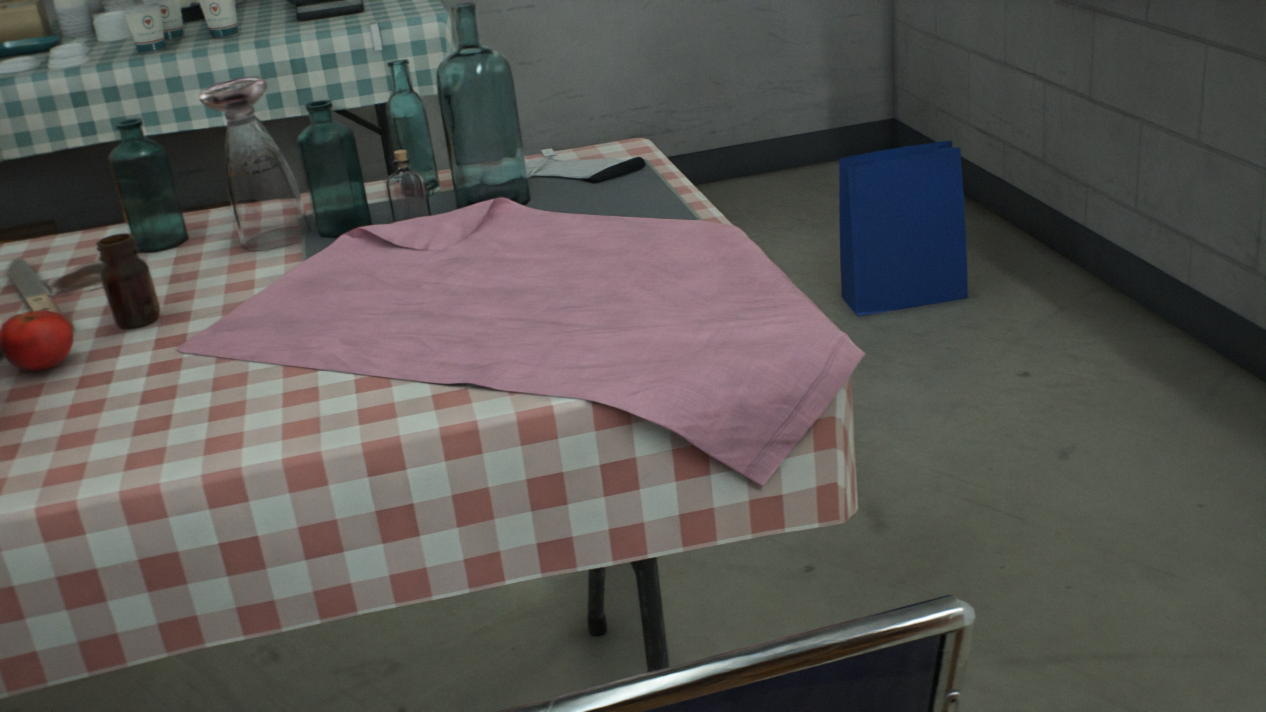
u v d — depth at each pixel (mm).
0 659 1090
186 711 1993
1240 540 2104
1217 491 2235
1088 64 2965
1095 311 2923
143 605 1102
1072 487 2293
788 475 1194
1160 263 2837
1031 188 3330
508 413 1117
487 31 3715
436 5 2983
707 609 2087
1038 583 2058
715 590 2130
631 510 1171
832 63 3980
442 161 3829
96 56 2850
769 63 3936
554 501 1151
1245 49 2438
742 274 1335
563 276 1382
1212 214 2628
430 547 1140
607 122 3894
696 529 1194
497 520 1147
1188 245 2726
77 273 1560
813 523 1221
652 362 1171
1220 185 2586
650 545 1189
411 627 2126
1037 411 2547
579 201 1596
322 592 1133
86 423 1185
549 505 1152
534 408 1120
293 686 2020
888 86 4049
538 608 2136
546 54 3777
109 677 2090
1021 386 2645
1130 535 2147
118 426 1173
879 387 2705
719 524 1197
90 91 2766
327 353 1265
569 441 1132
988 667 1893
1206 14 2529
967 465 2395
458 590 1162
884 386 2706
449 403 1145
